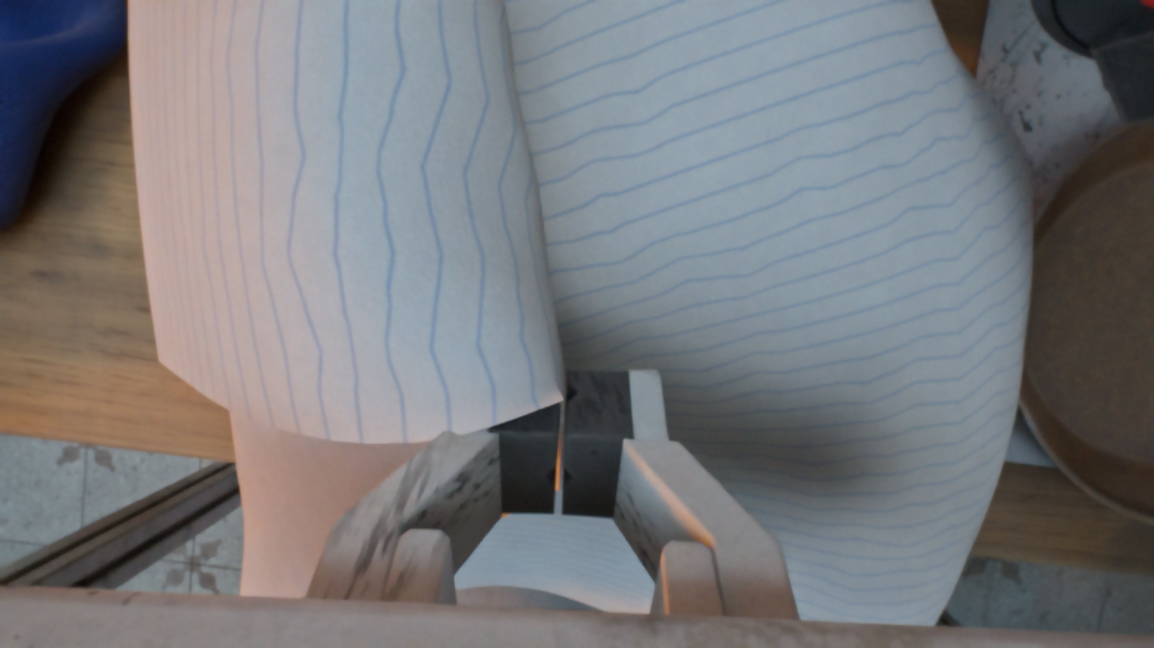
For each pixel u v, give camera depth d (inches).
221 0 3.77
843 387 6.60
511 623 2.31
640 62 5.30
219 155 3.88
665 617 2.38
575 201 5.40
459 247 3.68
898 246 6.00
